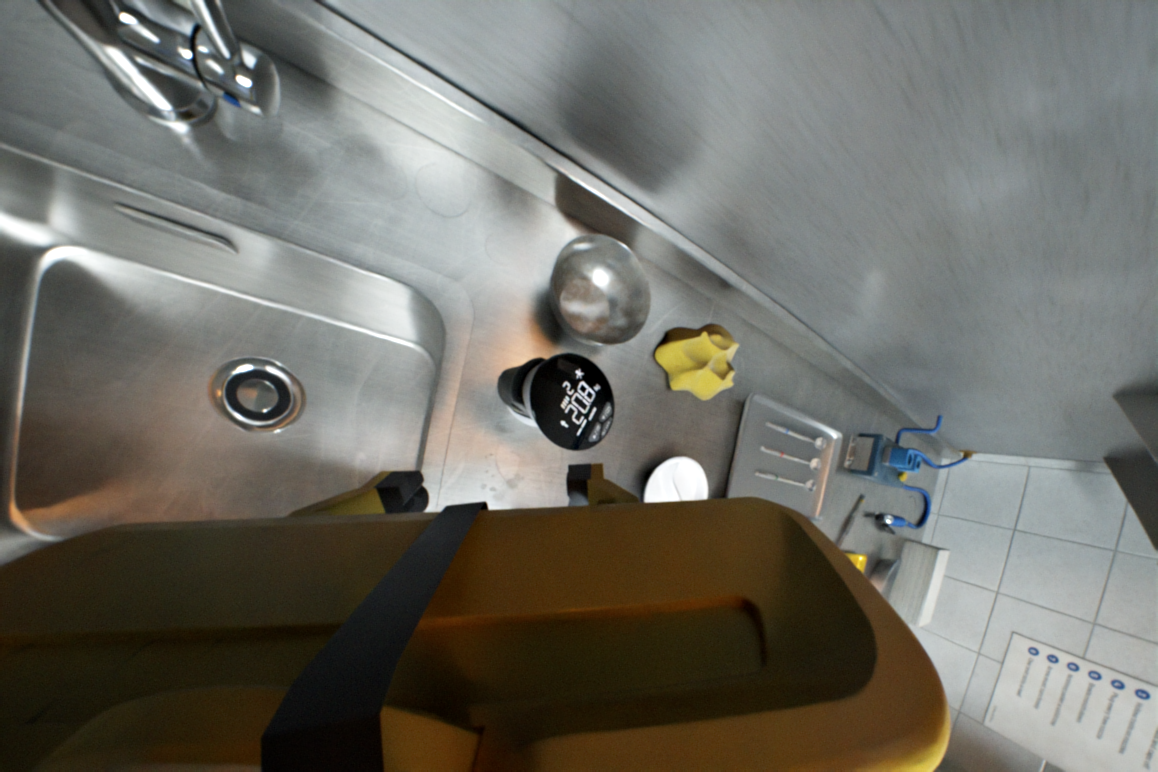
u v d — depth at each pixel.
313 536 0.073
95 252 0.266
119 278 0.278
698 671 0.052
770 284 0.384
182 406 0.317
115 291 0.278
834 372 0.563
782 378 0.520
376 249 0.244
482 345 0.297
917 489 0.885
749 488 0.513
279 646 0.051
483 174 0.273
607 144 0.244
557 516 0.085
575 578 0.066
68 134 0.155
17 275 0.240
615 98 0.206
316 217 0.222
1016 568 0.874
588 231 0.329
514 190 0.287
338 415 0.393
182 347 0.310
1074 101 0.144
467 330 0.287
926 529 1.084
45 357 0.260
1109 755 0.667
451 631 0.056
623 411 0.383
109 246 0.257
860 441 0.665
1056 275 0.252
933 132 0.179
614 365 0.368
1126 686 0.668
